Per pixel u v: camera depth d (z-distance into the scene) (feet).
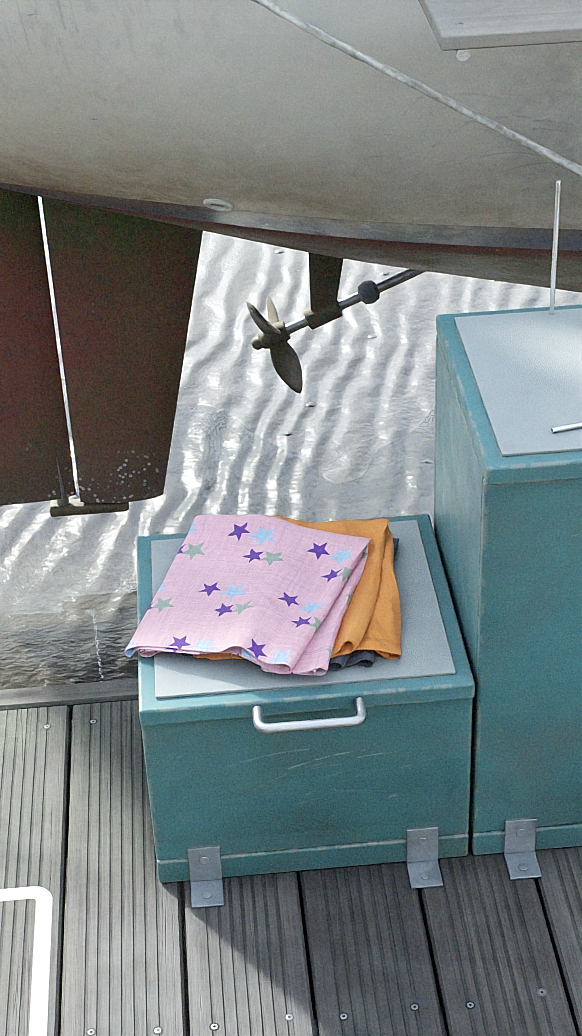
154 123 9.104
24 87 8.969
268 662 6.562
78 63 8.731
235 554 7.131
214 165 9.441
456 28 7.181
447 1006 6.510
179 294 13.123
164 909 6.968
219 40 8.464
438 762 6.828
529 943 6.750
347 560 7.059
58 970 6.731
